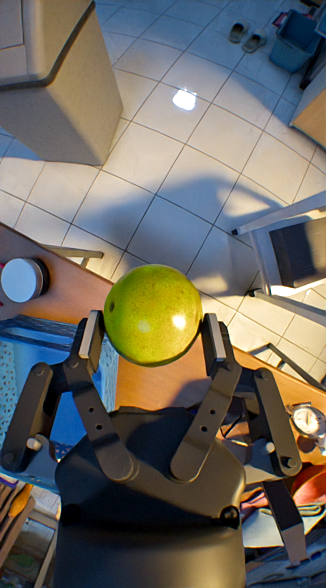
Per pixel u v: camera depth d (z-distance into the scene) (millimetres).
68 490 70
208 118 929
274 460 82
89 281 334
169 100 918
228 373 115
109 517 63
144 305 126
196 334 145
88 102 602
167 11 785
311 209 426
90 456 82
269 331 1090
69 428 372
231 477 77
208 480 76
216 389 108
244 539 370
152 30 824
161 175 988
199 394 358
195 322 135
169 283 132
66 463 79
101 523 59
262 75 862
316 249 710
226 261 1043
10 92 406
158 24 812
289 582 1065
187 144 958
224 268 1048
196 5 764
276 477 81
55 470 78
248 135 936
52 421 110
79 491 71
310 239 705
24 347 349
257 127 926
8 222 1039
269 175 967
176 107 924
